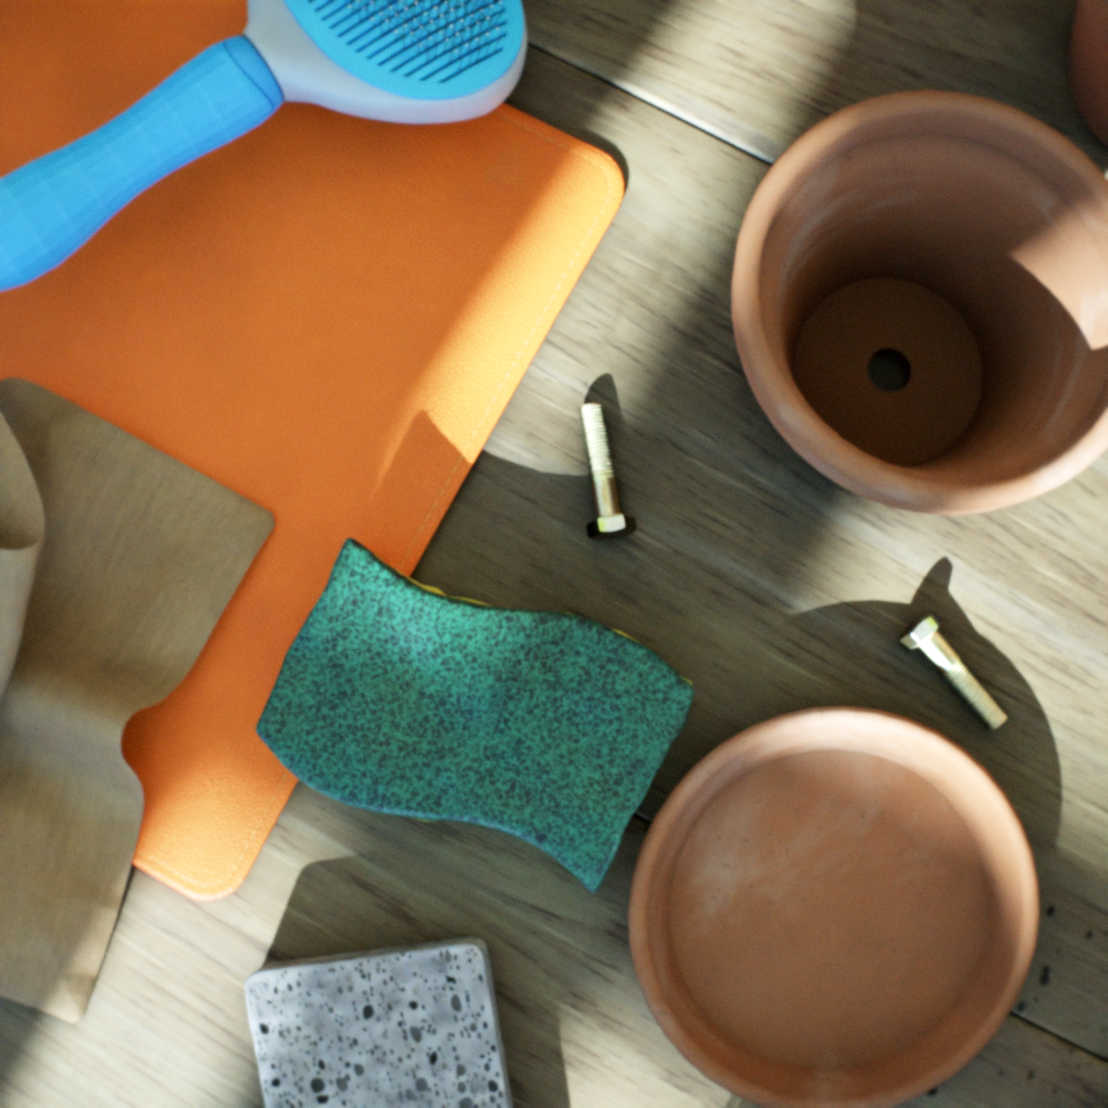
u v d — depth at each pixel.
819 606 0.492
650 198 0.506
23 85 0.510
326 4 0.473
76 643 0.484
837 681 0.490
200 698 0.488
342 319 0.500
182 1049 0.481
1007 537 0.494
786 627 0.492
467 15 0.474
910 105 0.406
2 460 0.461
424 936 0.483
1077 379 0.422
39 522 0.449
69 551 0.490
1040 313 0.449
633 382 0.500
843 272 0.483
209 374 0.499
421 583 0.495
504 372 0.497
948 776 0.471
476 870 0.485
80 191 0.456
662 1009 0.459
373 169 0.505
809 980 0.474
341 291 0.501
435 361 0.498
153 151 0.462
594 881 0.460
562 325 0.502
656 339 0.501
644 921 0.462
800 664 0.490
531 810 0.461
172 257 0.503
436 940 0.483
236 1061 0.480
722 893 0.477
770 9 0.513
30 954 0.472
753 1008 0.473
